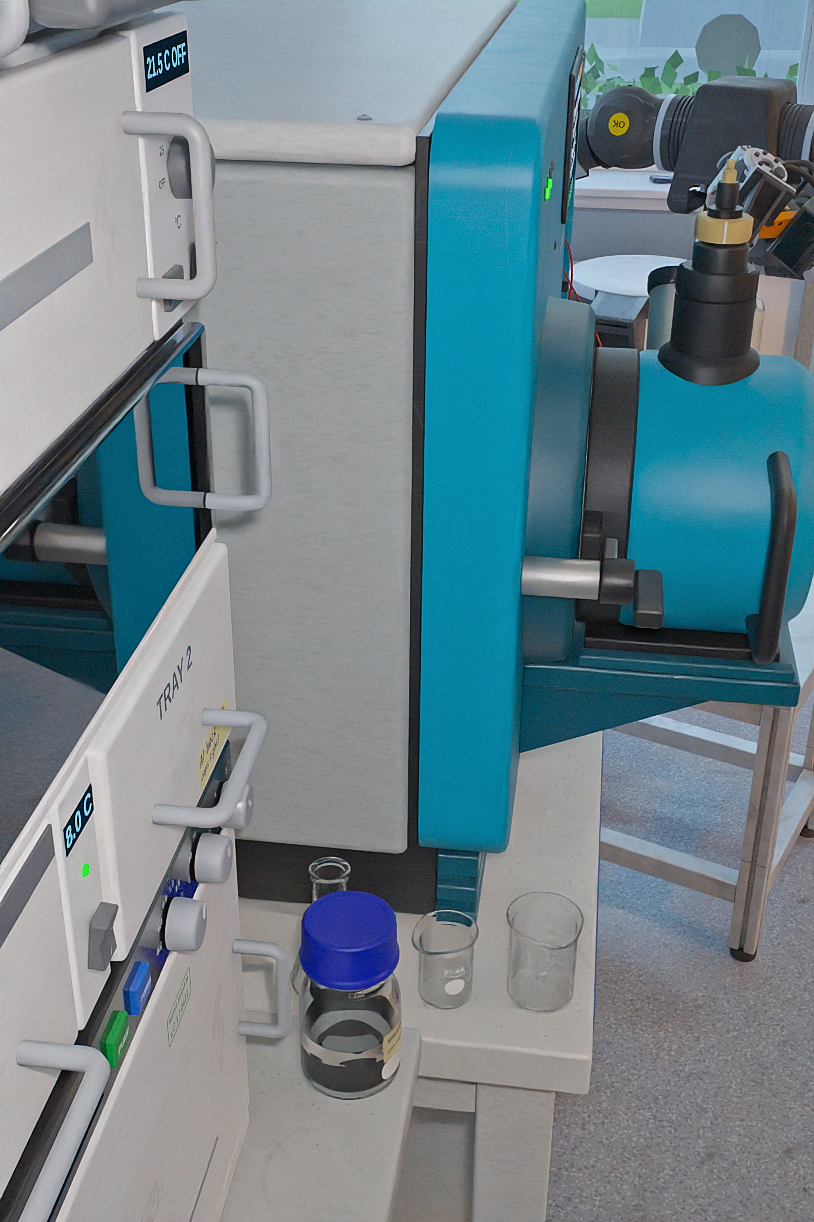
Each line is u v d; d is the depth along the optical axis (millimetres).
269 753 878
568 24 1082
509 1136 939
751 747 2497
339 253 729
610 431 842
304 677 850
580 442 817
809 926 2292
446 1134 1375
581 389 824
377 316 742
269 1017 843
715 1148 1898
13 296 375
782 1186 1846
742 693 911
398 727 857
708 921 2300
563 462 815
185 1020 610
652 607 764
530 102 744
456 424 758
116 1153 525
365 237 724
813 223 1515
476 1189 966
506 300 723
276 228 728
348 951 741
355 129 700
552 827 1060
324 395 766
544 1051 863
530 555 826
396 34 1041
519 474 767
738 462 830
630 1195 1831
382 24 1100
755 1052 2050
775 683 906
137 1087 546
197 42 985
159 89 485
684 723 2564
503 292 722
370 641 832
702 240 837
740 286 836
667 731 2549
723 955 2229
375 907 772
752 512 830
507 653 818
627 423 842
